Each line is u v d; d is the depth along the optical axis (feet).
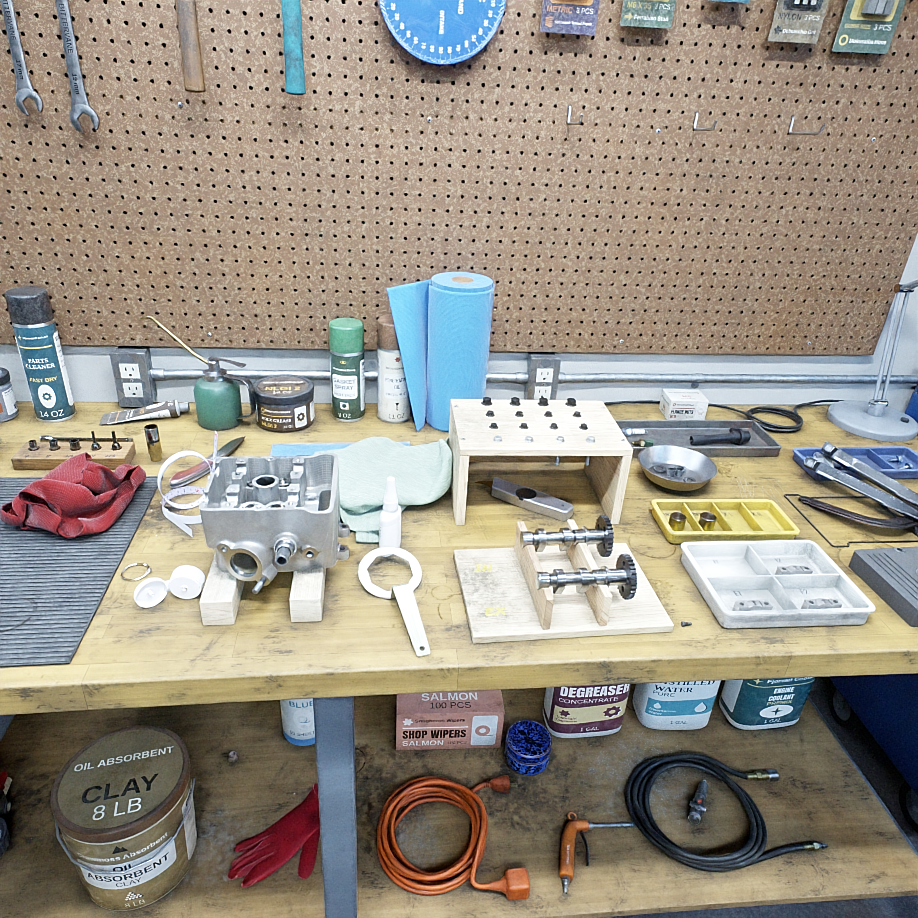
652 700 5.435
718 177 4.383
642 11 3.825
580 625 2.989
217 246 4.259
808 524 3.845
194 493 3.773
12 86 3.775
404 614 2.949
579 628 2.973
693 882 4.555
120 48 3.742
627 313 4.743
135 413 4.451
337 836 3.434
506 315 4.658
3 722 4.176
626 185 4.345
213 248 4.262
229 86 3.872
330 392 4.862
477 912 4.320
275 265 4.347
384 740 5.347
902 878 4.672
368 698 5.684
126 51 3.751
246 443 4.289
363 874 4.478
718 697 5.901
